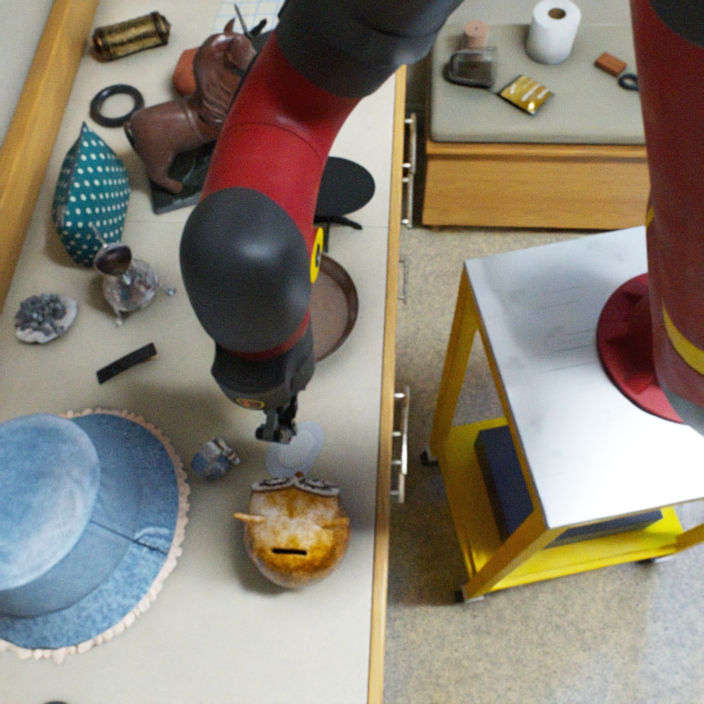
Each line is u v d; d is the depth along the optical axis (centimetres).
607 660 151.0
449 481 149.1
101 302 91.4
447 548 162.8
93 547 66.4
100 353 88.2
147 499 74.7
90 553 66.3
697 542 131.6
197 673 71.6
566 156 165.4
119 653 72.8
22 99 98.4
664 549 141.0
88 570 67.1
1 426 68.8
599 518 75.8
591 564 140.4
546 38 159.0
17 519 65.7
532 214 186.7
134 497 72.0
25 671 72.5
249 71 51.6
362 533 76.9
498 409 176.9
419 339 186.5
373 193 85.8
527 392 82.1
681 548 138.7
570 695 148.4
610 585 157.5
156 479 76.9
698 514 163.4
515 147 161.7
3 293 91.5
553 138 158.6
